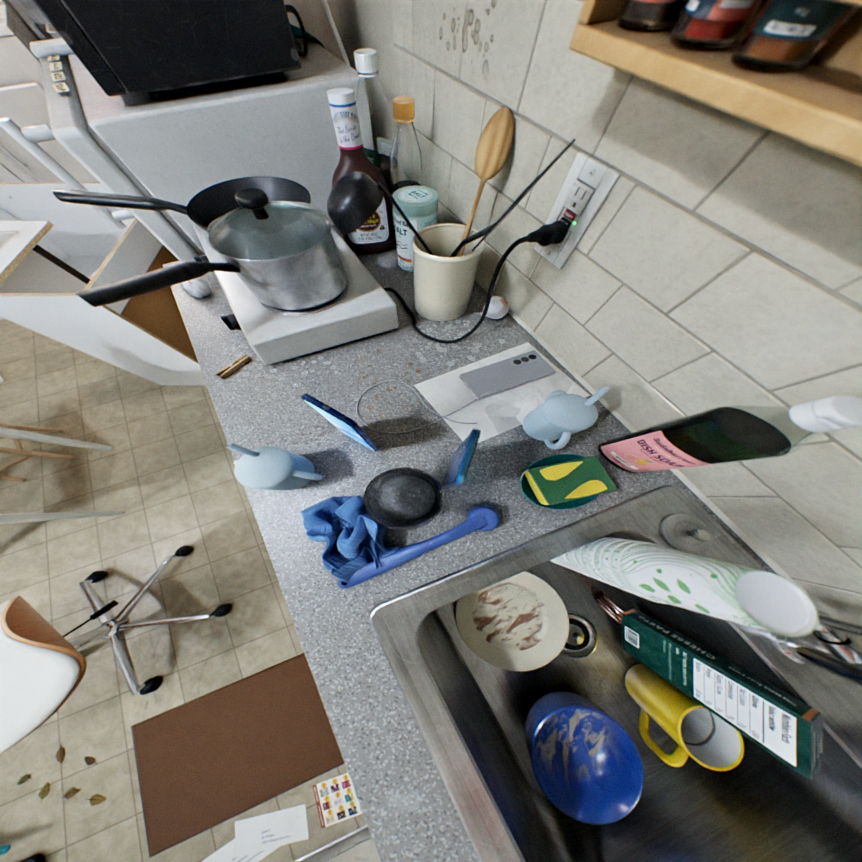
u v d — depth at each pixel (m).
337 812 0.861
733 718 0.314
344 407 0.436
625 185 0.263
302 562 0.347
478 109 0.350
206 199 0.471
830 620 0.258
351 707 0.291
